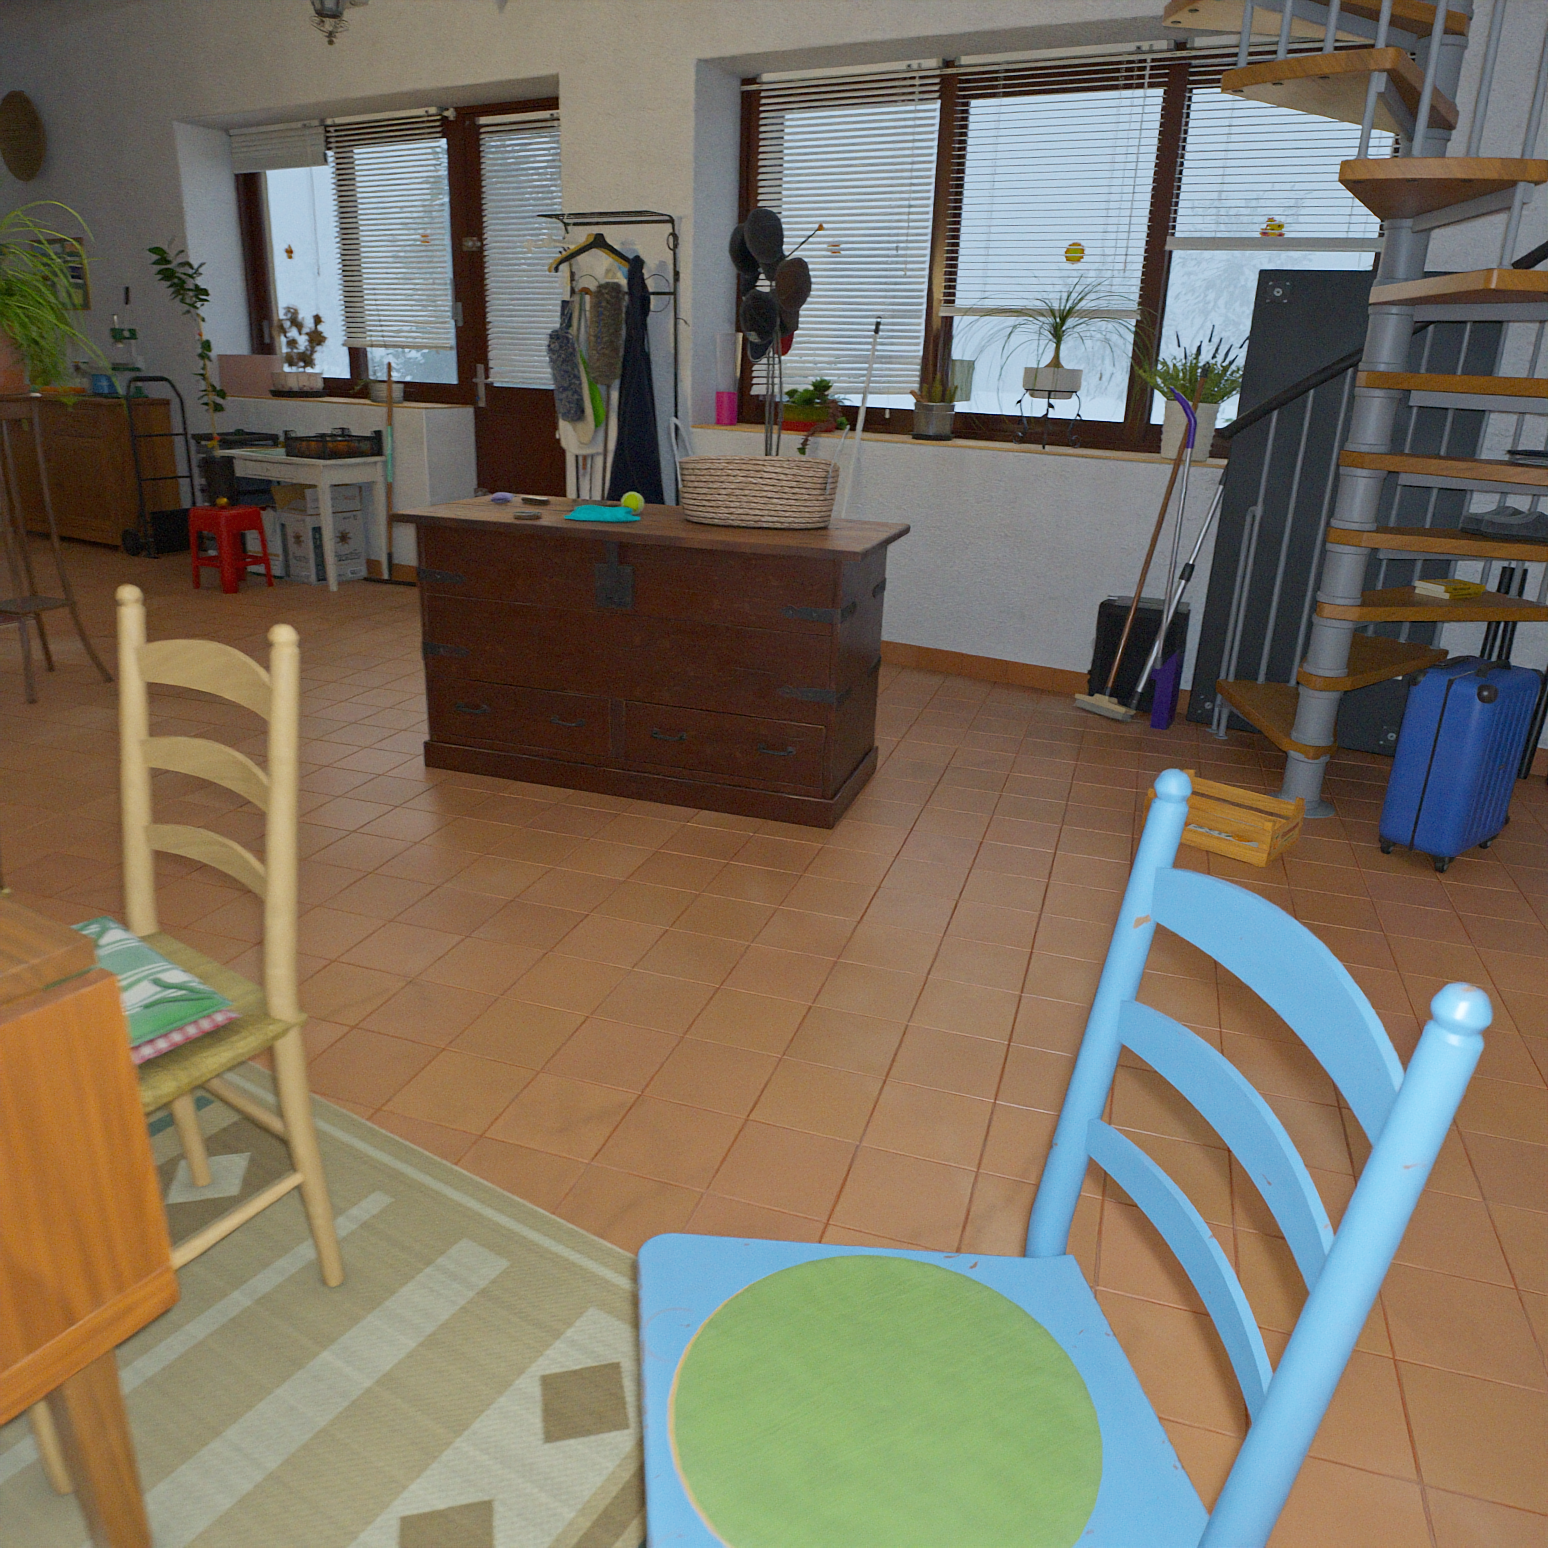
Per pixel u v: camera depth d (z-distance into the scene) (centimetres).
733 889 284.3
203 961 153.4
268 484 660.3
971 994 241.0
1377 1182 65.2
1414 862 315.9
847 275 500.1
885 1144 193.5
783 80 490.0
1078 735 414.9
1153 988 245.9
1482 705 291.0
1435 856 308.1
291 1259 163.0
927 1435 86.3
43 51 671.3
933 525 478.1
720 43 465.1
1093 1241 173.3
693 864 297.4
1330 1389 69.4
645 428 498.9
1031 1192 183.3
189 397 689.7
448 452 620.0
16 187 719.0
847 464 489.6
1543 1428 143.1
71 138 679.7
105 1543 115.8
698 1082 208.2
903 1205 179.5
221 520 581.6
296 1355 147.3
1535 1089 214.4
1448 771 300.0
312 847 298.2
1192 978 250.7
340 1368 145.8
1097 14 395.1
